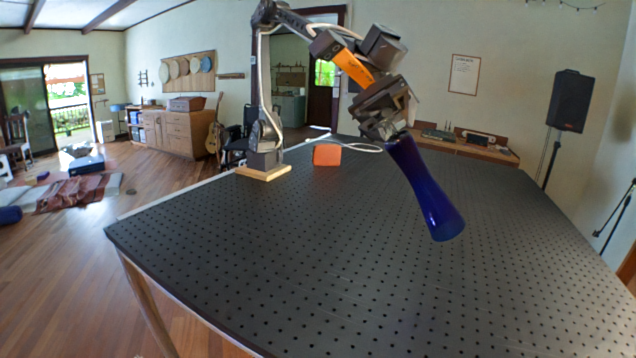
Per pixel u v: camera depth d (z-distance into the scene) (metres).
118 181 2.927
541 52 1.756
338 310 0.376
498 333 0.312
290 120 7.007
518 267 0.459
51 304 1.122
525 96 1.968
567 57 1.641
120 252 0.532
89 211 2.230
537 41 1.742
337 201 0.745
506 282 0.419
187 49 3.919
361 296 0.406
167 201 0.681
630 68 1.274
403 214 0.686
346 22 2.599
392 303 0.390
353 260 0.496
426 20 2.201
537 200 0.818
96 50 4.472
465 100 2.286
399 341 0.319
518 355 0.270
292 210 0.681
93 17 3.506
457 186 0.910
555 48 1.675
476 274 0.448
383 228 0.614
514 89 2.004
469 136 2.068
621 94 1.395
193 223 0.586
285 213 0.663
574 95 1.411
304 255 0.506
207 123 3.932
